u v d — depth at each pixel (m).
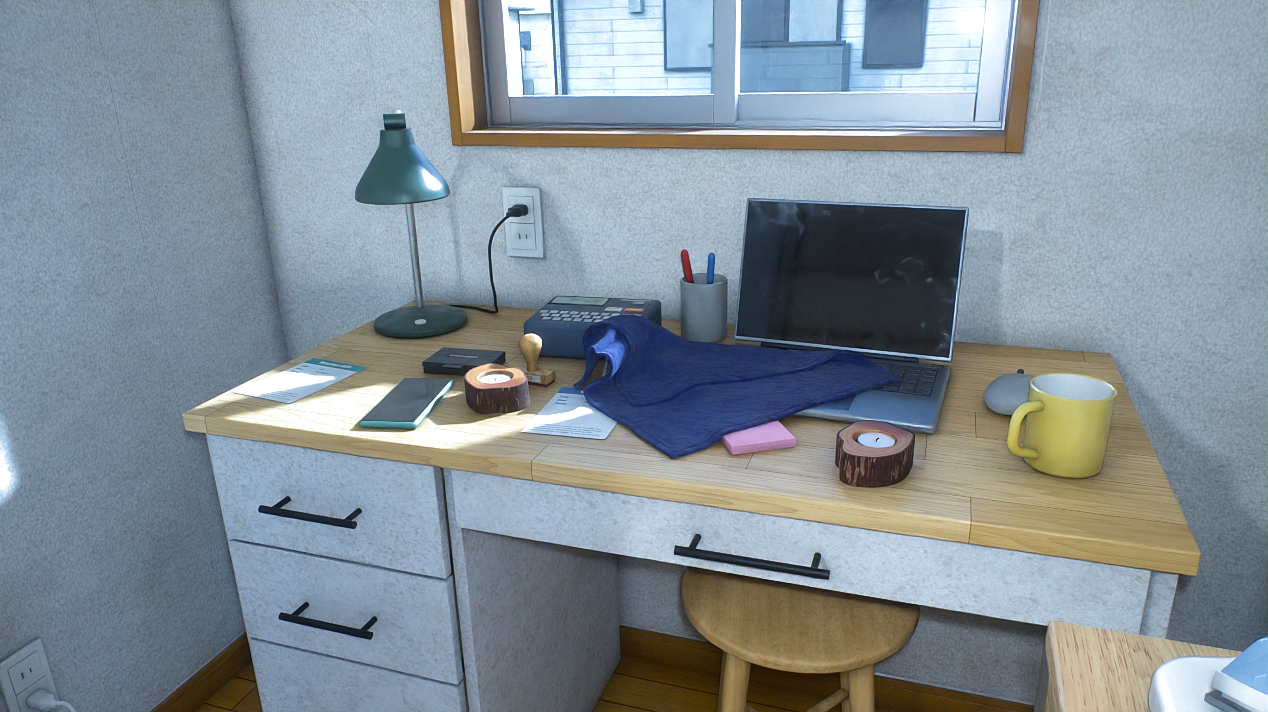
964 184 1.274
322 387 1.224
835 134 1.312
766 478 0.939
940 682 1.548
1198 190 1.181
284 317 1.768
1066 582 0.842
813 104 1.421
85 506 1.392
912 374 1.173
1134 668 0.529
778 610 1.147
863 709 1.138
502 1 1.504
